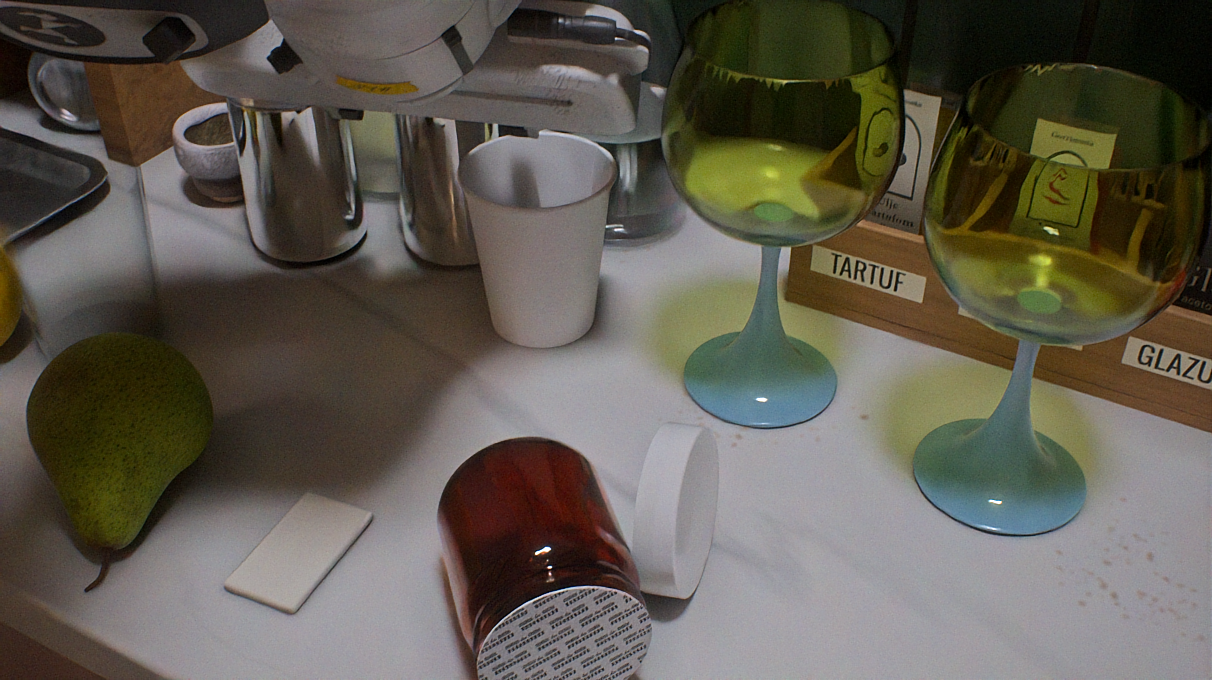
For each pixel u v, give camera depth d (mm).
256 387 651
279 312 703
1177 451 610
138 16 387
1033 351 547
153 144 840
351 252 751
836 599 537
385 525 572
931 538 565
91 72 802
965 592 540
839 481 594
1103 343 624
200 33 403
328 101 588
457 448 613
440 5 439
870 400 641
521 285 648
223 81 574
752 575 548
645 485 498
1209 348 598
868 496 586
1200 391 612
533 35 516
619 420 629
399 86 480
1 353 674
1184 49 687
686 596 521
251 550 560
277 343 680
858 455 608
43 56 833
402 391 648
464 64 487
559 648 468
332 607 534
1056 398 642
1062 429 623
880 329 688
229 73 563
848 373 659
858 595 539
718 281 726
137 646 518
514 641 459
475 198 621
